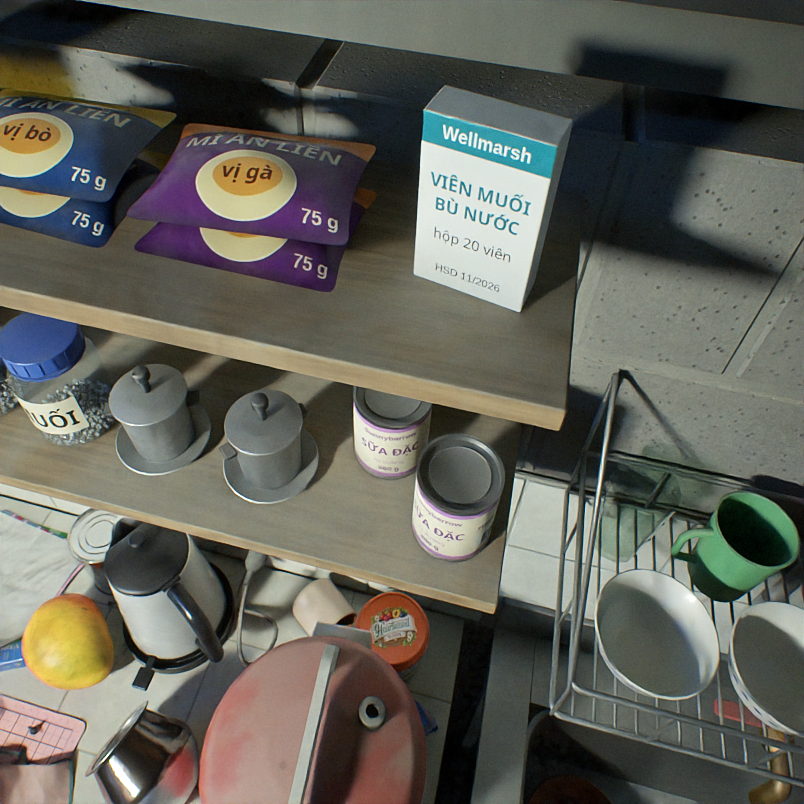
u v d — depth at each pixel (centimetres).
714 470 67.4
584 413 66.0
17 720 95.6
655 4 39.0
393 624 95.4
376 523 58.4
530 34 41.7
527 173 33.0
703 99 48.8
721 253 49.5
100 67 51.1
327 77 49.0
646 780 107.8
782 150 44.6
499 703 97.7
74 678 92.7
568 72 42.8
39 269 40.5
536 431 70.4
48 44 51.1
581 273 53.9
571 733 101.4
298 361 37.3
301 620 101.3
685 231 48.9
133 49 50.8
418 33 43.4
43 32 52.2
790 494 67.1
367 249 42.8
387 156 50.5
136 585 86.4
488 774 91.7
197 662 100.2
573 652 54.1
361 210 42.8
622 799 110.7
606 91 49.1
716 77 40.8
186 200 37.3
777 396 58.5
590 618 96.2
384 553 56.6
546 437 70.3
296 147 39.7
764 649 62.1
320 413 66.0
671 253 50.5
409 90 48.2
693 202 47.1
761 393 58.7
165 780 81.7
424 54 52.0
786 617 60.9
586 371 61.8
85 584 109.2
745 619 60.4
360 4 43.0
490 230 36.4
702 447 65.3
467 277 39.4
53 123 40.0
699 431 63.8
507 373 36.3
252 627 105.6
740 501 64.1
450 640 105.4
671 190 46.9
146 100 52.2
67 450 62.2
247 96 49.7
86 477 60.4
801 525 70.3
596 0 39.4
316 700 70.3
